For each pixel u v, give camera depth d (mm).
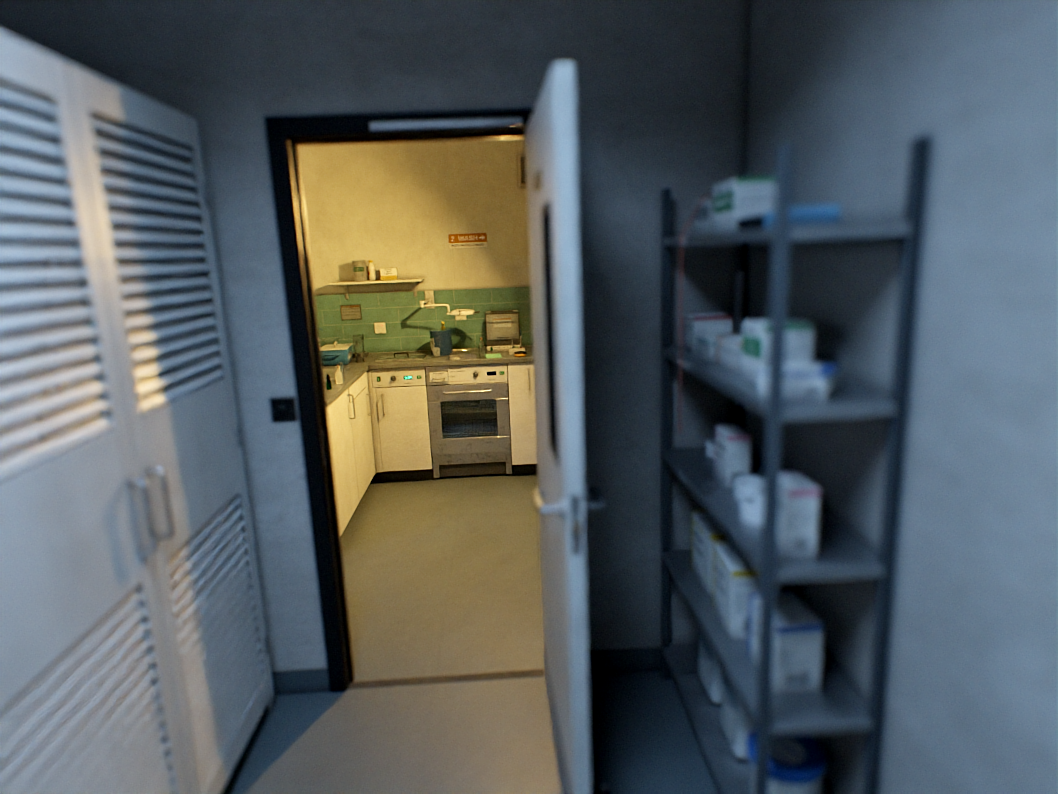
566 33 2230
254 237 2320
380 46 2213
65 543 1411
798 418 1463
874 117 1545
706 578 2248
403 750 2355
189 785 1891
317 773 2268
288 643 2644
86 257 1530
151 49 2185
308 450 2472
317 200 5219
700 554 2300
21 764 1284
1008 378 1176
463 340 5490
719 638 1992
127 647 1622
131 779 1615
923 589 1447
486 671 2776
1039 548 1128
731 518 1846
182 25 2174
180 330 1964
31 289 1364
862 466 1666
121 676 1615
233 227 2310
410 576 3625
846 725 1631
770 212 1608
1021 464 1157
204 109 2228
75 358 1474
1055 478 1088
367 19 2194
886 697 1613
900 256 1470
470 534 4135
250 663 2387
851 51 1630
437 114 2252
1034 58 1092
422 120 2253
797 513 1578
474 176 5234
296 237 2318
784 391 1548
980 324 1237
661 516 2546
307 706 2607
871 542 1643
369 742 2400
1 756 1219
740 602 1955
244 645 2313
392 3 2188
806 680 1736
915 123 1399
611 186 2338
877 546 1617
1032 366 1123
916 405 1438
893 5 1457
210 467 2111
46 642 1342
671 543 2630
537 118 1851
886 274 1525
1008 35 1144
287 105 2237
